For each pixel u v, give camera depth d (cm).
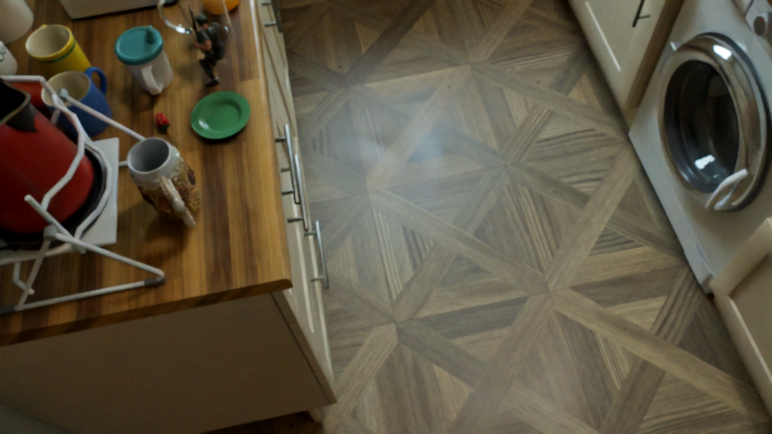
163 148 102.0
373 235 208.3
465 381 182.8
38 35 121.6
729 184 151.7
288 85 213.8
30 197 83.2
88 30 134.0
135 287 103.3
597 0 214.4
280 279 102.7
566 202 209.8
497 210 209.9
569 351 185.2
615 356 183.6
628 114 221.1
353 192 217.0
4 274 106.4
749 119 146.8
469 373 183.8
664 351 183.5
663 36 183.2
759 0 141.4
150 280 102.8
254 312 111.3
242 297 105.6
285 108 191.0
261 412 161.7
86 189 95.9
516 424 176.1
